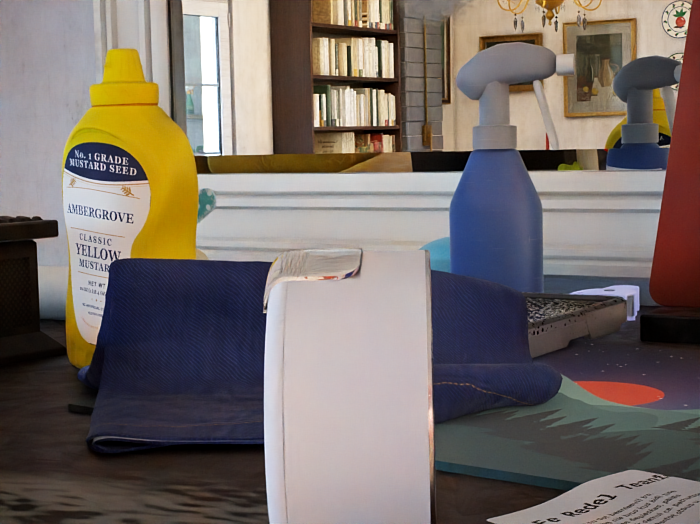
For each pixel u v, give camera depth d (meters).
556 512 0.519
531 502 0.537
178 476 0.592
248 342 0.749
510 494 0.549
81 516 0.532
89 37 1.456
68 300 0.878
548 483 0.558
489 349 0.768
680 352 0.864
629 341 0.943
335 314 0.411
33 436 0.680
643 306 1.129
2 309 0.913
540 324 0.854
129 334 0.738
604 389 0.746
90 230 0.851
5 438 0.677
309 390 0.401
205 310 0.741
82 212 0.856
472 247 1.029
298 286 0.420
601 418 0.671
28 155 1.516
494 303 0.780
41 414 0.735
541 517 0.513
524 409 0.697
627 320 1.048
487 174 1.027
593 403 0.708
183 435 0.637
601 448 0.607
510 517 0.514
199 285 0.736
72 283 0.871
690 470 0.564
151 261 0.732
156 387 0.734
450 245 1.044
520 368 0.681
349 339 0.406
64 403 0.765
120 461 0.622
